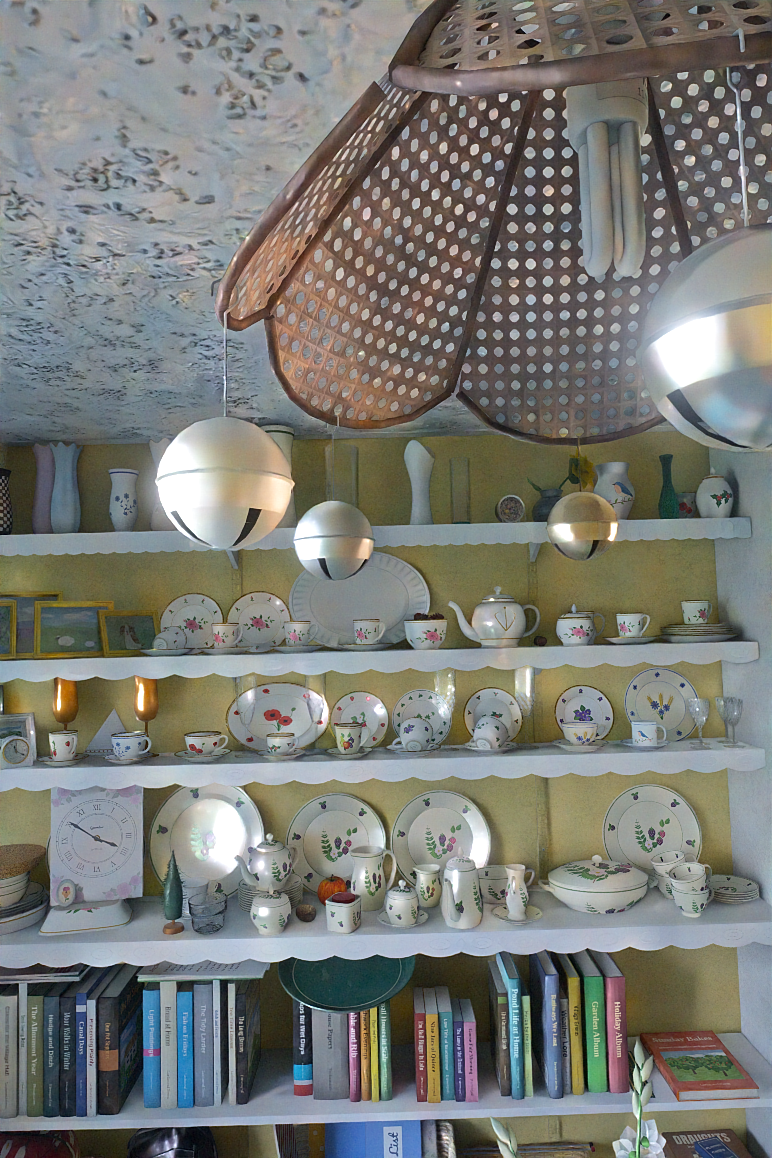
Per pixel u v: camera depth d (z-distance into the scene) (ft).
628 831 6.532
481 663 5.958
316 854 6.479
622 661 5.967
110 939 5.545
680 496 6.451
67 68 2.316
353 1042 5.642
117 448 6.804
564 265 3.677
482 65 0.758
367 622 6.100
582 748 5.960
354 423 1.785
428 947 5.506
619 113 1.289
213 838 6.457
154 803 6.566
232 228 3.266
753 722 6.134
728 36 0.667
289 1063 6.144
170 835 6.488
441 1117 5.480
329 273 1.507
